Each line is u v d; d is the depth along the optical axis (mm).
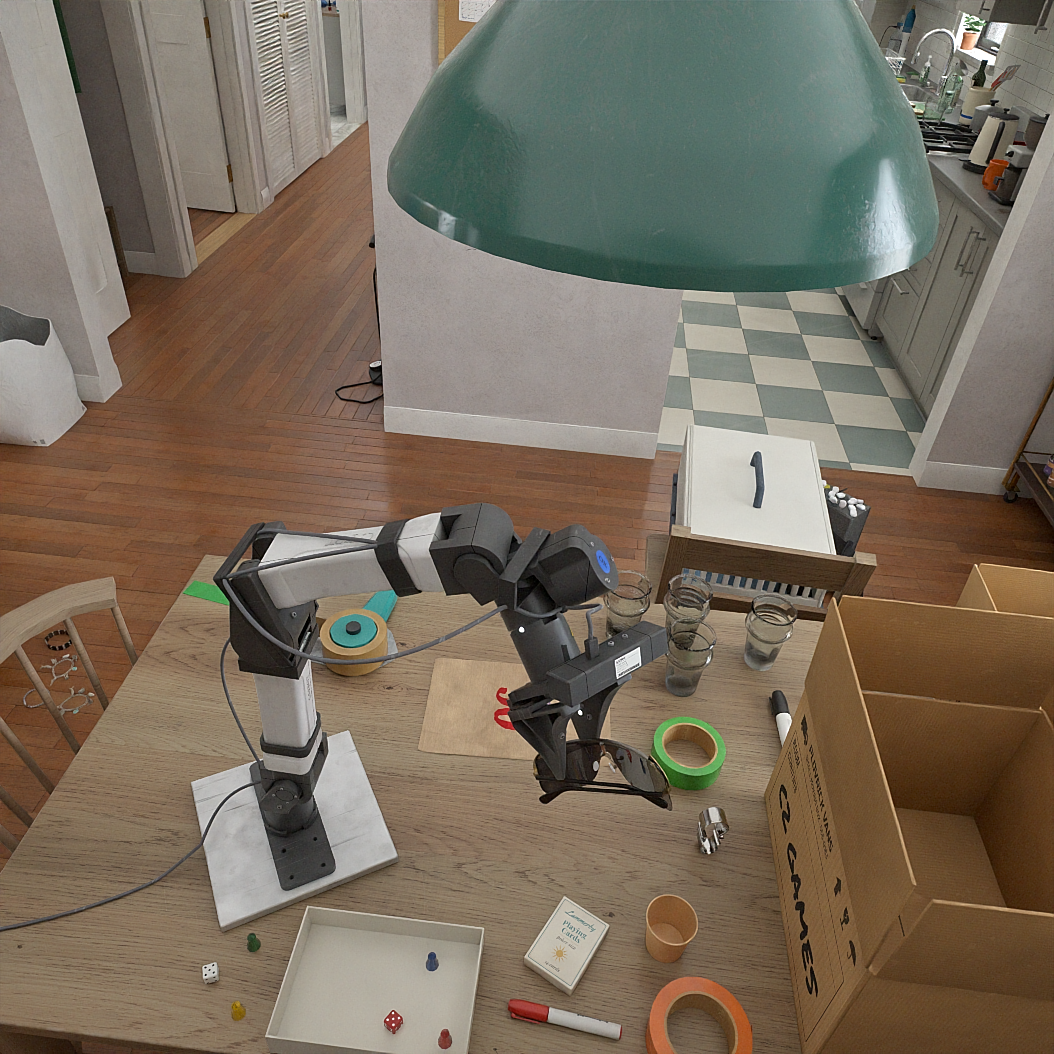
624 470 3224
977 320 2906
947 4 5283
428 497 3005
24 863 1061
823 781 963
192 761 1196
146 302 4156
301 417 3385
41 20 3156
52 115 3280
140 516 2818
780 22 422
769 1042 949
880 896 759
